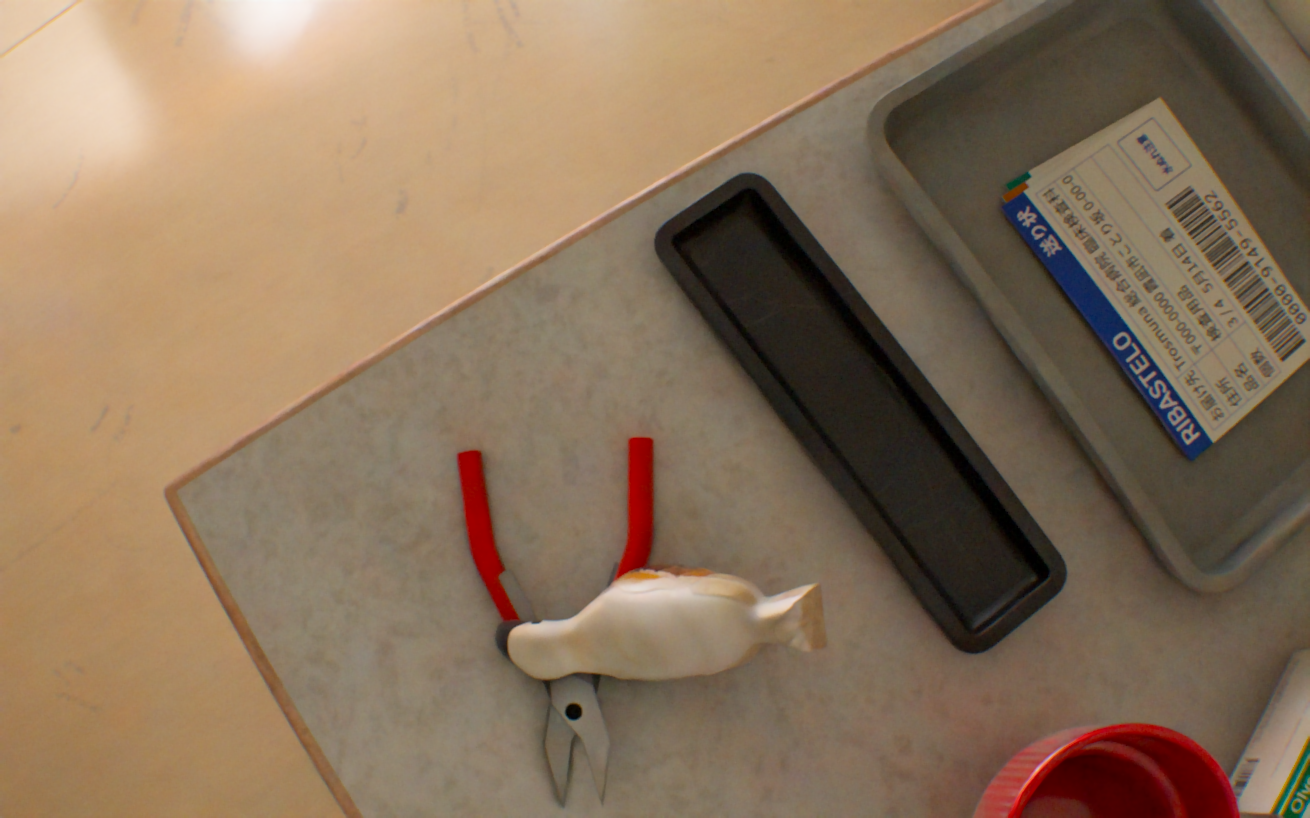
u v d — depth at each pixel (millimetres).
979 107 504
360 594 456
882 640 456
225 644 1233
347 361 1305
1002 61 497
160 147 1361
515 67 1388
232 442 470
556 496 466
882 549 451
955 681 453
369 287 1325
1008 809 357
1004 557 461
